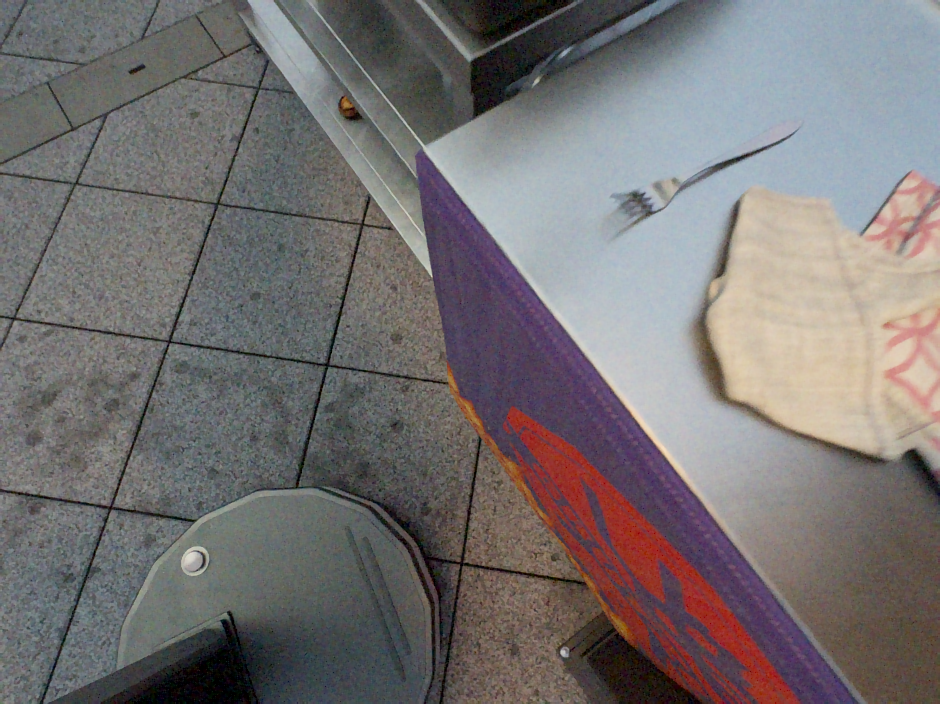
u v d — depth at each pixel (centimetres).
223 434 119.3
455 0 41.2
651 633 72.6
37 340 125.2
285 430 119.8
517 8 41.7
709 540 32.4
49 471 116.0
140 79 149.3
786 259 35.4
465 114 51.5
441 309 69.0
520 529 114.2
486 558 112.3
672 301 35.7
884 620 29.9
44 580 109.4
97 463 116.8
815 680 30.5
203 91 148.4
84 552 111.2
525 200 38.0
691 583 40.7
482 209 37.7
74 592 108.8
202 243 134.1
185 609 84.9
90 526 112.8
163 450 117.9
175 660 69.1
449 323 70.1
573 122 40.1
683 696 71.4
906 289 32.2
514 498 116.2
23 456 116.9
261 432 119.6
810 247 36.0
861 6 44.4
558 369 38.9
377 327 127.8
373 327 127.8
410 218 121.3
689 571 39.4
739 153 38.8
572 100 40.8
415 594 86.2
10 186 137.8
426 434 120.1
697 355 34.6
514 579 111.1
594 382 34.3
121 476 116.7
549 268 36.3
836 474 32.3
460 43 42.3
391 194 123.1
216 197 138.0
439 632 92.7
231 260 132.5
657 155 39.4
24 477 115.6
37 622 107.0
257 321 127.7
